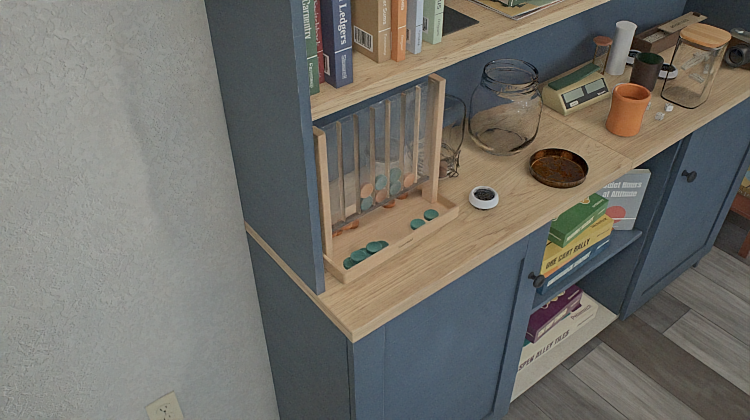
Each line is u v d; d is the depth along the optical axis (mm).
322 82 980
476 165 1457
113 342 1289
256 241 1312
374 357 1188
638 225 1868
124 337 1301
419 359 1327
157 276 1273
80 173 1057
